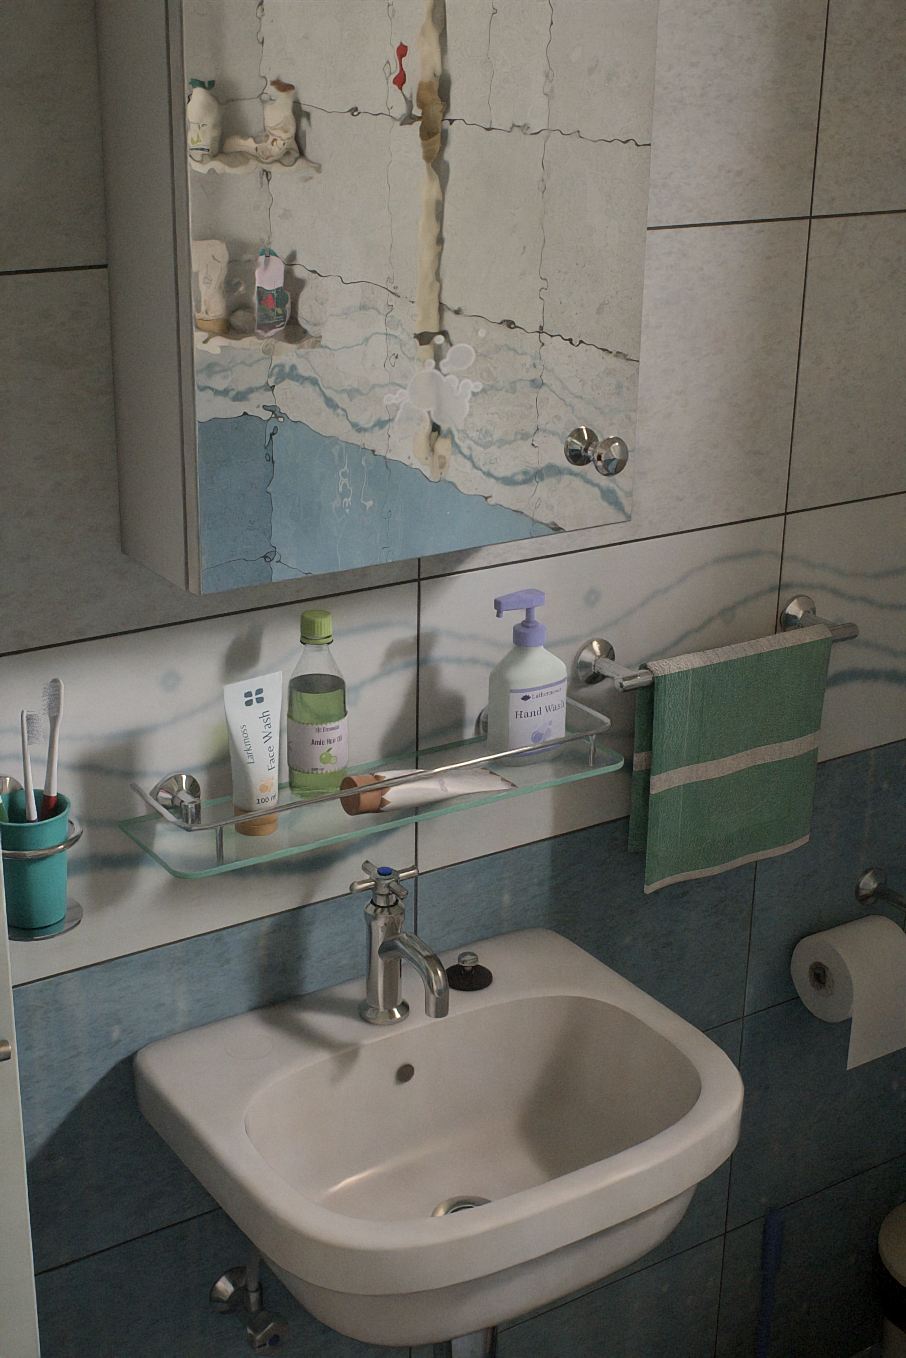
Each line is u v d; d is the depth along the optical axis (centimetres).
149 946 164.4
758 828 192.0
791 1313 236.4
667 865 186.6
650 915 199.0
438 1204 167.9
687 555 185.8
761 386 184.2
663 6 163.8
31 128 136.2
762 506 189.4
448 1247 142.0
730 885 204.7
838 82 177.6
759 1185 224.4
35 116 136.1
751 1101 218.5
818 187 180.3
